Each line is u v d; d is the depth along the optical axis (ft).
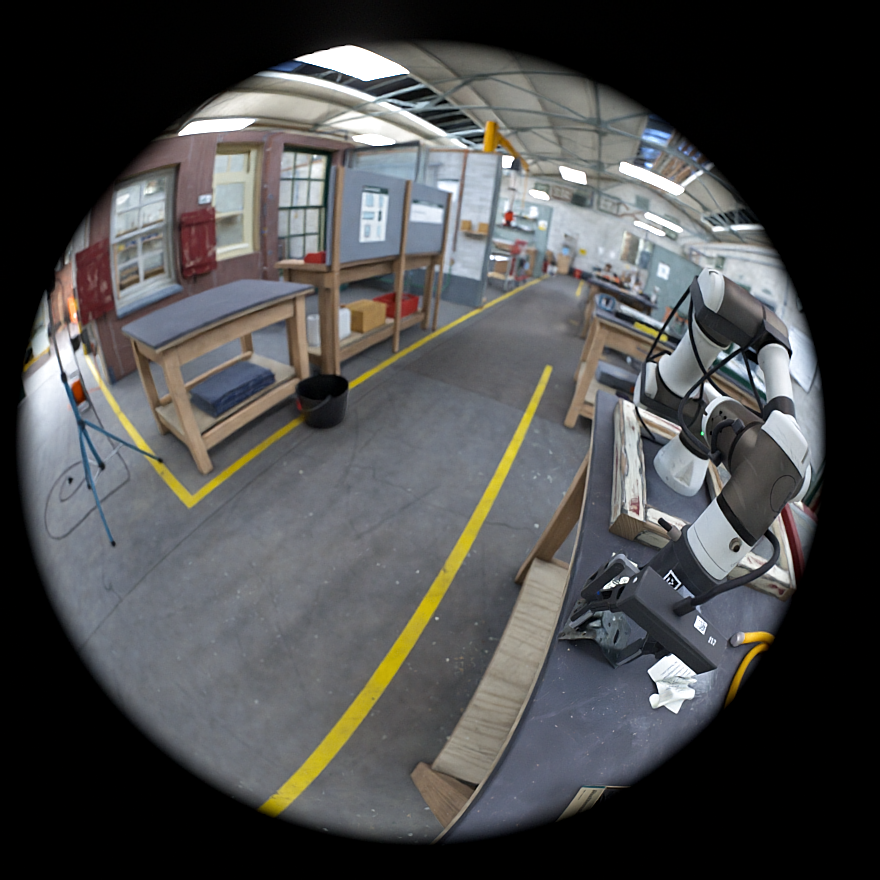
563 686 0.810
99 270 4.787
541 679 0.850
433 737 2.398
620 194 27.724
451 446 6.268
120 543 3.455
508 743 0.686
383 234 6.663
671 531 0.693
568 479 5.818
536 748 0.628
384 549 4.363
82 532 3.265
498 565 4.295
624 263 33.428
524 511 5.124
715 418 0.741
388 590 3.873
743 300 0.725
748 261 11.079
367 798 1.667
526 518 5.009
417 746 2.297
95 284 4.880
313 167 13.370
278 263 6.200
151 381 4.908
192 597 3.233
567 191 31.399
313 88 8.347
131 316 6.914
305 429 6.253
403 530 4.652
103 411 6.013
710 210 16.210
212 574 3.586
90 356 9.076
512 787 0.509
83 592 2.471
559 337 12.809
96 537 3.335
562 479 5.805
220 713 2.132
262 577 3.734
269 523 4.436
